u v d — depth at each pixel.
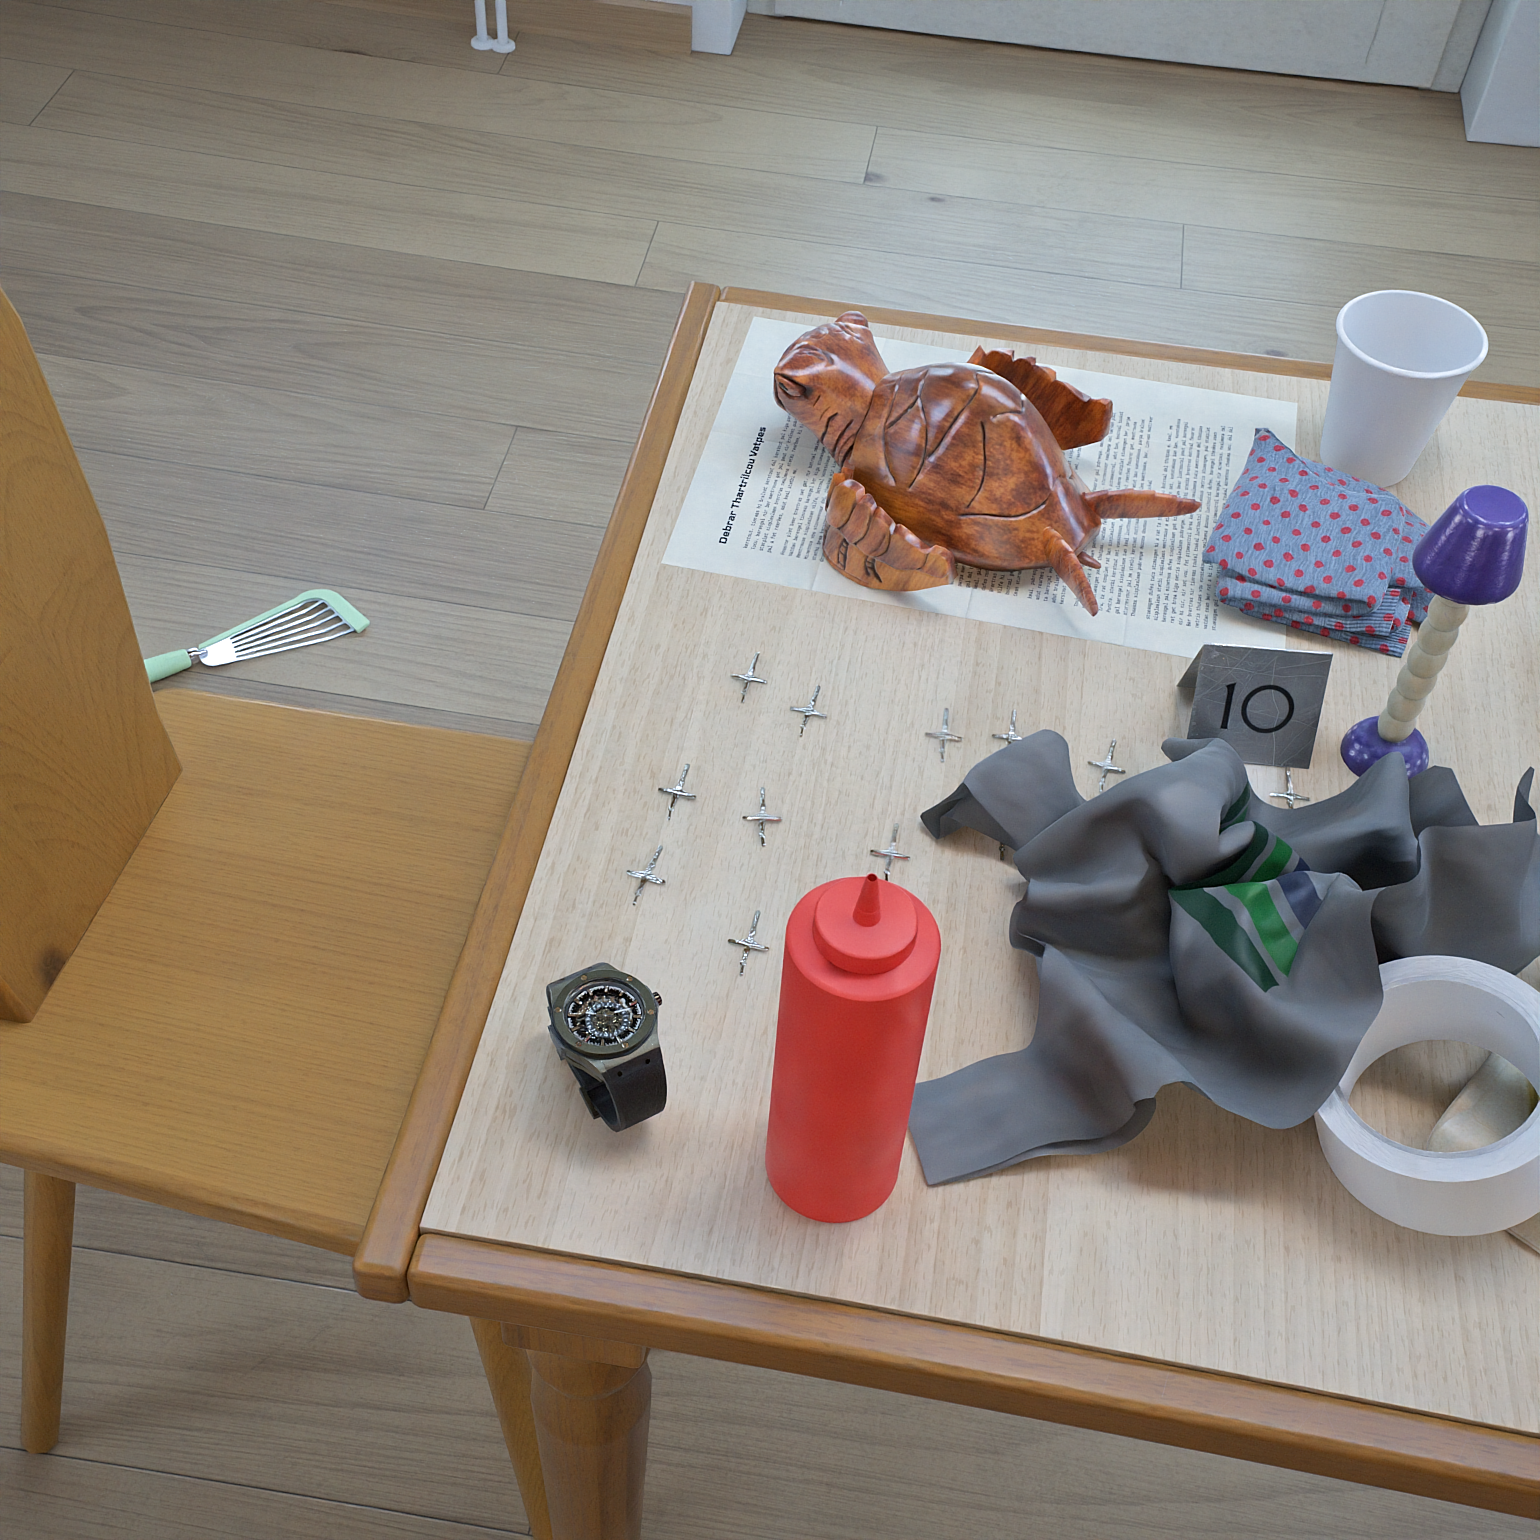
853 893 0.662
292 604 2.057
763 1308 0.737
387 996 1.180
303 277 2.473
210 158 2.647
